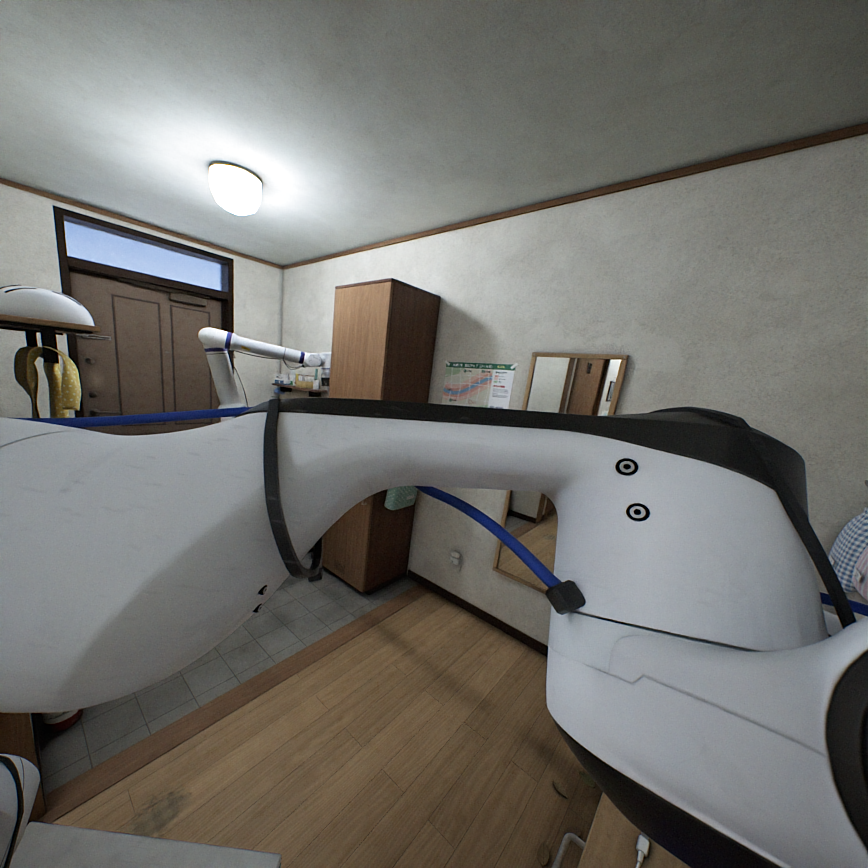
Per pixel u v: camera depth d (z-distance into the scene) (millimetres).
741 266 1268
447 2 829
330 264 2754
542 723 1515
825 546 1203
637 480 144
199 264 2809
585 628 138
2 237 2009
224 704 1465
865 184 1075
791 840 74
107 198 2088
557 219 1651
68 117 1378
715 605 118
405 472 156
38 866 494
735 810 85
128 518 107
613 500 149
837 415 1156
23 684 96
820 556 125
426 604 2241
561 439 153
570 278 1640
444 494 193
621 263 1504
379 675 1680
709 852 100
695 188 1327
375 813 1151
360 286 1963
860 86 942
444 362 2147
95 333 2466
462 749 1377
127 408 2695
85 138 1507
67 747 1257
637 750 108
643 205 1435
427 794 1217
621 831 497
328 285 2796
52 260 2167
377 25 900
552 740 1446
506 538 168
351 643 1861
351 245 2487
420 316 2026
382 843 1079
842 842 63
